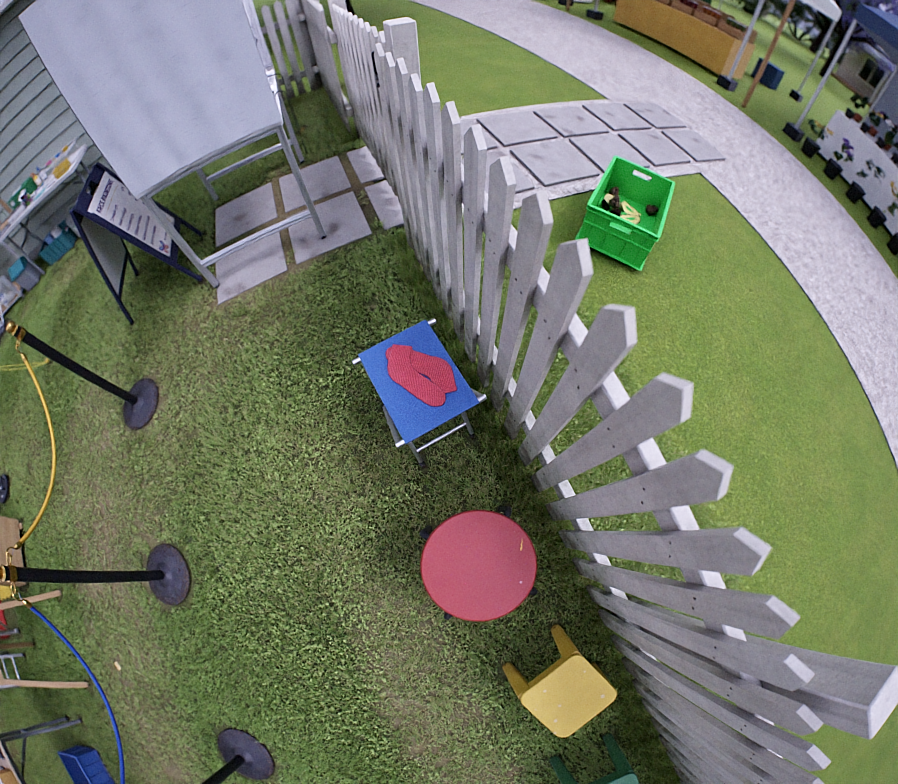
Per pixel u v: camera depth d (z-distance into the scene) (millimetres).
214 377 1564
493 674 1131
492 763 968
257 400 1533
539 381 876
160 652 1059
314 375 1551
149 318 1706
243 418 1501
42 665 818
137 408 1467
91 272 1903
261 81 956
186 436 1463
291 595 1216
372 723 1036
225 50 768
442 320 1601
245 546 1282
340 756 957
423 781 927
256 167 2206
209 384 1543
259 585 1217
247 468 1406
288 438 1461
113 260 1456
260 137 1185
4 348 1694
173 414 1502
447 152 761
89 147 1732
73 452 1399
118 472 1377
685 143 2371
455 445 1466
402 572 1267
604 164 2155
